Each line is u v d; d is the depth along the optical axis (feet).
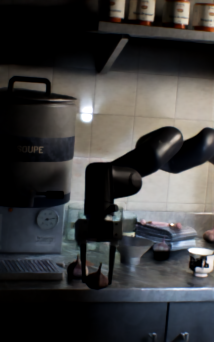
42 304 7.079
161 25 9.174
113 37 8.571
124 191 6.756
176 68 9.314
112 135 9.217
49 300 7.043
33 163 7.544
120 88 9.162
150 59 9.211
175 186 9.527
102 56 8.932
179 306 7.455
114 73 9.116
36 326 7.094
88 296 7.139
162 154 7.205
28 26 8.768
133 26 8.211
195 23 8.746
